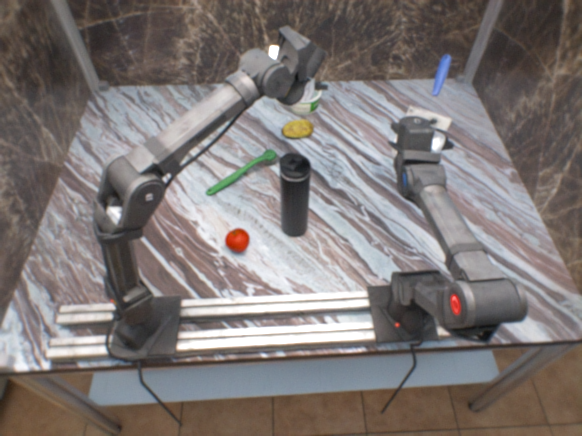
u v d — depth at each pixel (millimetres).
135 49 1404
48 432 1498
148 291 814
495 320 548
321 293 983
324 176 1262
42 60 1179
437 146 876
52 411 1540
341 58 1478
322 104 1469
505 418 1552
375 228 1148
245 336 923
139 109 1436
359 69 1518
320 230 1141
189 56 1436
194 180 1243
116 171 631
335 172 1273
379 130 1391
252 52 688
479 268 576
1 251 972
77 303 1000
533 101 1192
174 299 960
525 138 1237
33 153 1117
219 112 658
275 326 973
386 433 1515
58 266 1060
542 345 986
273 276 1053
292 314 975
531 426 1537
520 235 1142
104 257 666
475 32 1432
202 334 917
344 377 1403
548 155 1136
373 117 1431
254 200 1201
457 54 1494
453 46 1468
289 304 965
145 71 1470
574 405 1584
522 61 1236
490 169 1291
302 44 699
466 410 1567
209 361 930
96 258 1076
